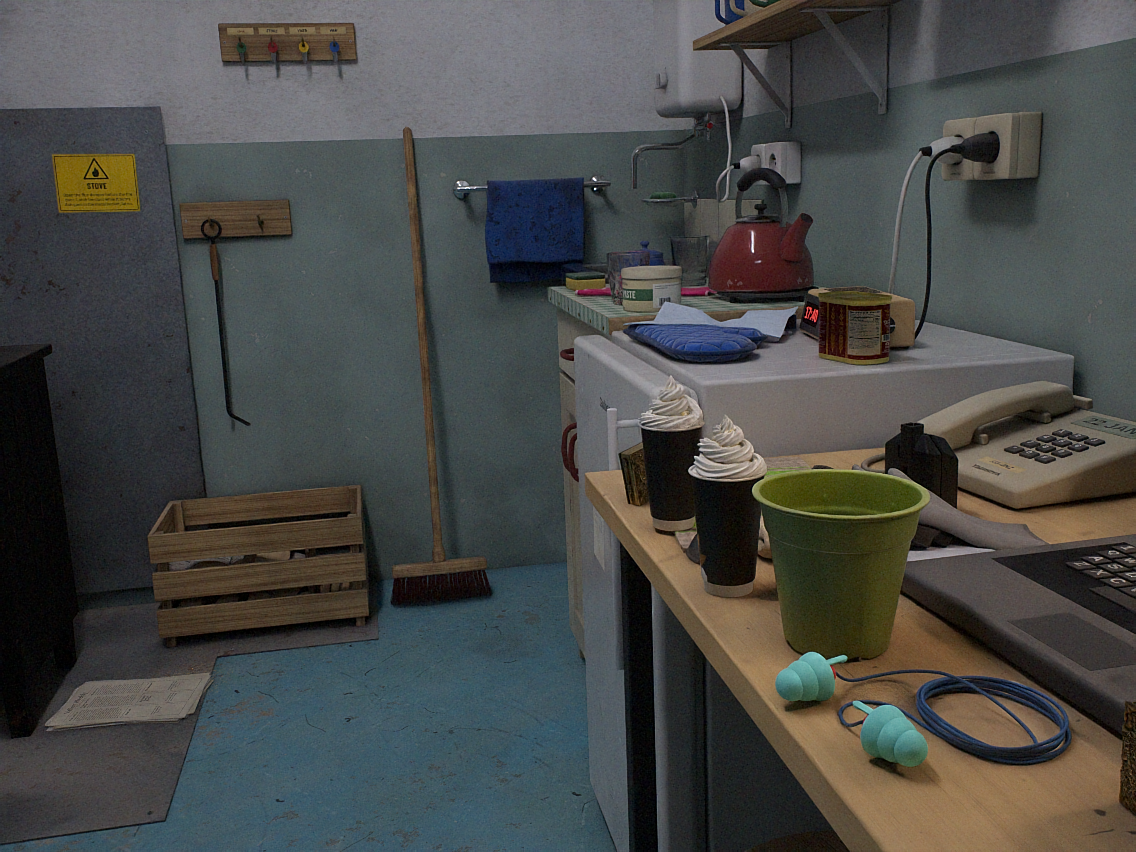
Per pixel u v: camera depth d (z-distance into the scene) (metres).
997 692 0.686
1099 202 1.330
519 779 2.022
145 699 2.387
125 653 2.650
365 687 2.421
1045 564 0.842
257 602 2.679
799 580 0.732
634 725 1.275
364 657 2.577
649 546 0.991
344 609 2.722
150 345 2.816
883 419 1.343
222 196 2.805
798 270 1.901
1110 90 1.298
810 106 2.143
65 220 2.722
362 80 2.810
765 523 0.750
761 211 1.950
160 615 2.642
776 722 0.675
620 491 1.171
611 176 2.975
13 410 2.253
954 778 0.596
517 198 2.854
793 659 0.748
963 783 0.591
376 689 2.409
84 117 2.684
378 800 1.972
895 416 1.346
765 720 0.695
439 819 1.905
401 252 2.913
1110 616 0.742
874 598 0.724
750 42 2.190
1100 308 1.342
